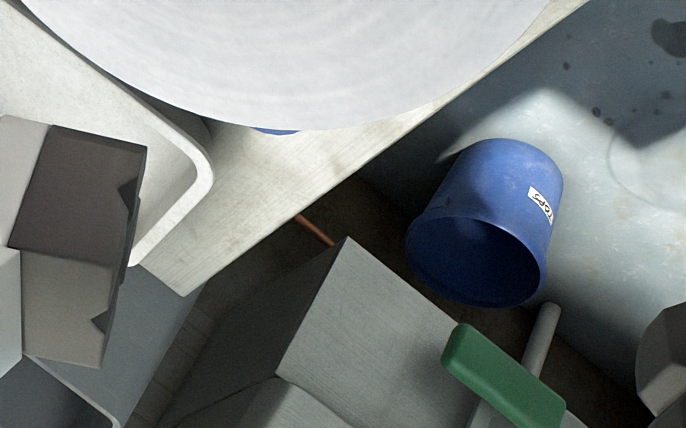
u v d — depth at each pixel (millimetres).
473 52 155
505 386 1172
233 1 173
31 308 87
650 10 1263
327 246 1645
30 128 89
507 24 148
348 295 1203
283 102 185
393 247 1740
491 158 1509
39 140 88
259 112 190
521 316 1796
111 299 91
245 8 172
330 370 1152
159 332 1168
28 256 81
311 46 171
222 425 1130
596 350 1790
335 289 1198
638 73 1337
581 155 1487
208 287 1561
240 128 539
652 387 94
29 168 86
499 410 1181
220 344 1429
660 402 93
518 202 1441
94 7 192
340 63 170
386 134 486
